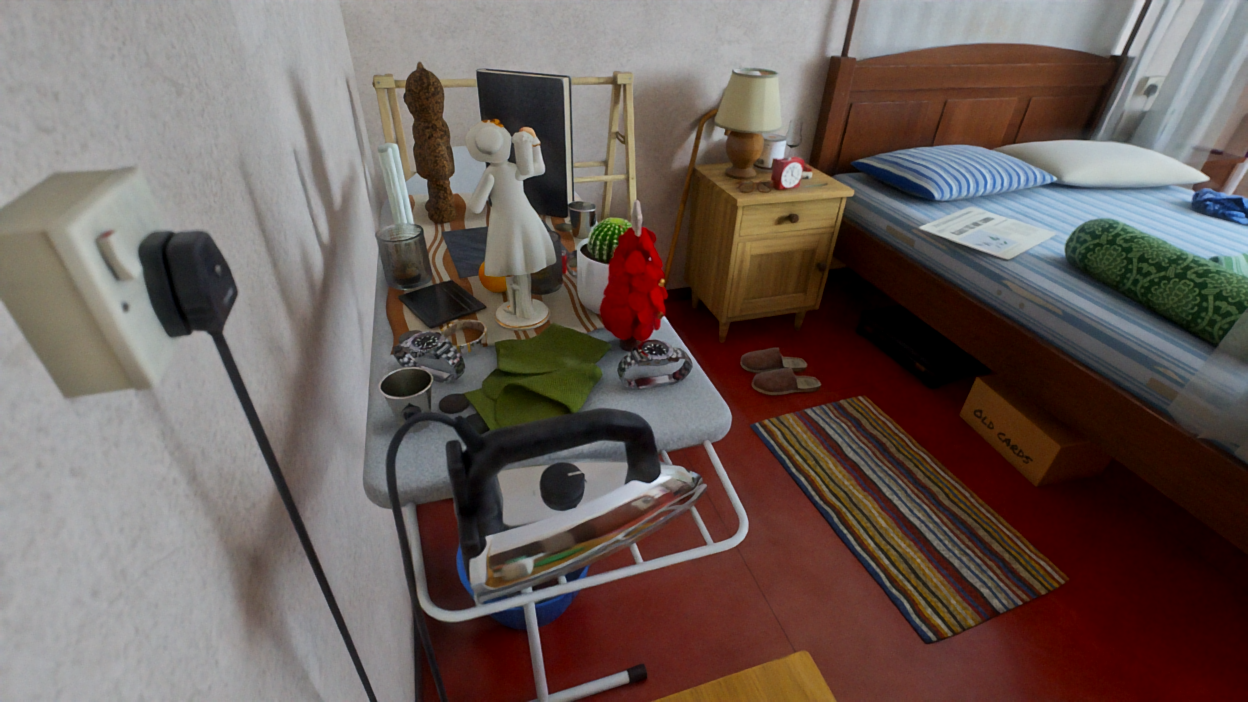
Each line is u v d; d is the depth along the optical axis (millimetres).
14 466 245
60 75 317
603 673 1254
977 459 1850
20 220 250
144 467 340
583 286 761
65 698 253
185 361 410
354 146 1505
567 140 1010
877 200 2177
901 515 1642
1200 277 1389
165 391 376
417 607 483
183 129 466
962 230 1907
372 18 1705
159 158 418
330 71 1292
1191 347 1368
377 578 955
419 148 952
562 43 1901
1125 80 2626
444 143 953
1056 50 2457
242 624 436
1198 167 2445
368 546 923
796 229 2113
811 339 2399
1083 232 1657
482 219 1048
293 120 858
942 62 2315
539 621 1340
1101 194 2307
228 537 435
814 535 1579
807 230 2130
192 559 378
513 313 759
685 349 731
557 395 607
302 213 825
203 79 526
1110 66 2590
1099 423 1475
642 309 663
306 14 1102
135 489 328
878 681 1264
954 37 2342
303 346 723
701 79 2110
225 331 488
